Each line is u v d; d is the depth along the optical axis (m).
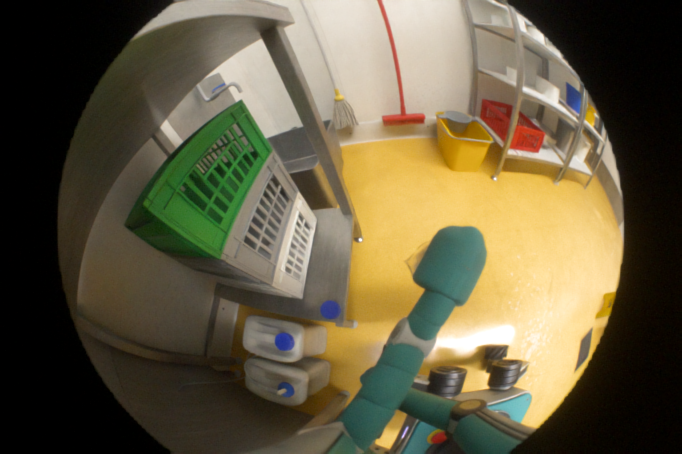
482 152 0.712
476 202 0.756
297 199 0.525
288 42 0.194
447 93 0.808
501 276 0.535
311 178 0.720
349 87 0.919
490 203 0.725
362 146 1.250
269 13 0.094
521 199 0.662
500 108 0.667
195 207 0.206
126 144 0.135
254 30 0.126
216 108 0.658
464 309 0.534
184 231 0.185
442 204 0.811
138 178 0.330
